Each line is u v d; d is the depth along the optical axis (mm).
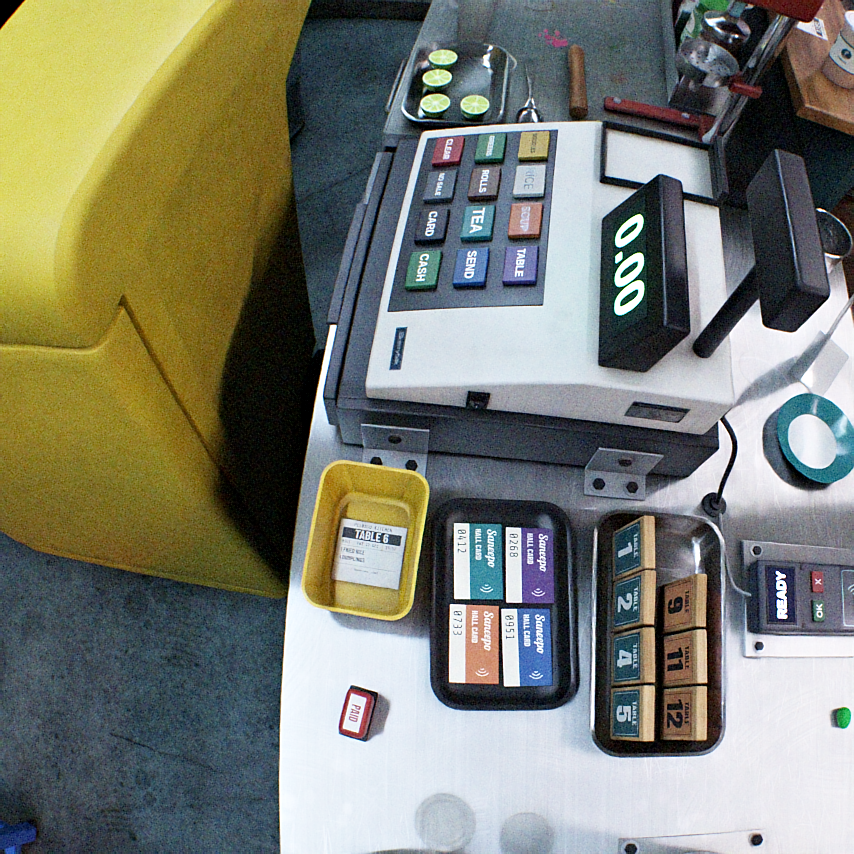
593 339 682
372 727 712
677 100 1067
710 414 729
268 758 1439
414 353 679
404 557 769
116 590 1424
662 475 879
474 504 790
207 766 1389
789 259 496
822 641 869
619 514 819
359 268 747
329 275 1788
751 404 942
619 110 1035
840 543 923
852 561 911
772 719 833
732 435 771
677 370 697
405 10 2094
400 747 714
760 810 798
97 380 515
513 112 985
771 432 939
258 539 1161
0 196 340
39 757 1241
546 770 749
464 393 688
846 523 934
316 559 699
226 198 698
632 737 726
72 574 1393
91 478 784
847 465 940
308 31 2021
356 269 746
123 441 655
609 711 784
